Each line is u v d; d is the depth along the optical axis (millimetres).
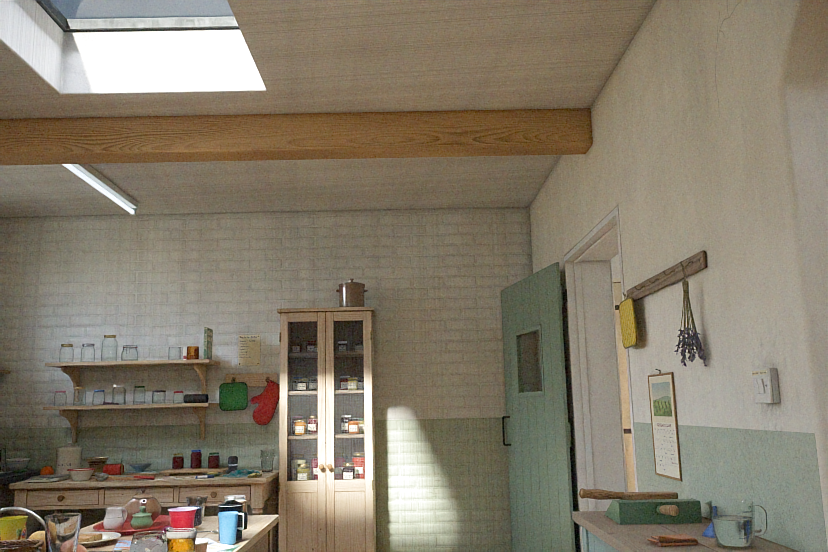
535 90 3448
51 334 5290
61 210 5281
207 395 5079
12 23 2966
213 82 3390
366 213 5453
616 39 2982
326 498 4783
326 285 5361
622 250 3182
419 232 5432
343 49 3014
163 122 3640
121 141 3622
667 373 2641
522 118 3655
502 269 5389
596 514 2452
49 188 4765
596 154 3572
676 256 2556
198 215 5442
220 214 5445
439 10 2734
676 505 2240
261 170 4504
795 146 1814
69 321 5308
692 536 2013
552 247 4665
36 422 5185
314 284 5365
